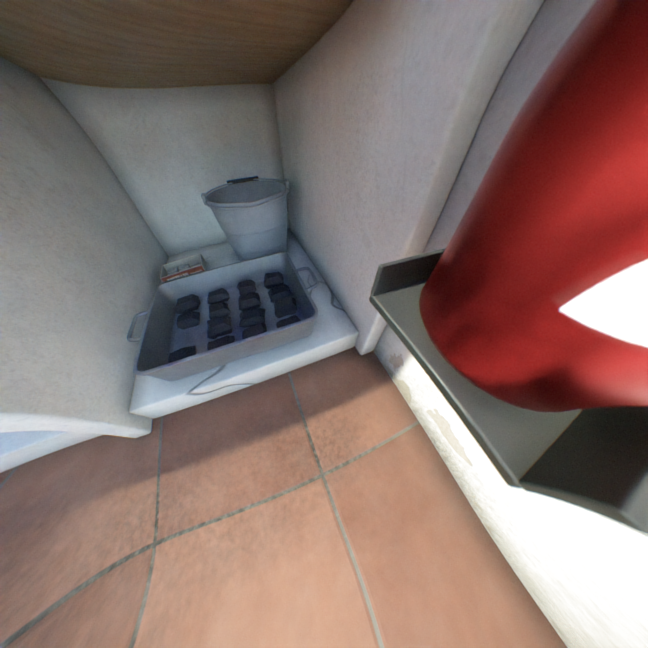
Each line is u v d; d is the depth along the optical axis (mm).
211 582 197
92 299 276
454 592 190
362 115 184
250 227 431
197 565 206
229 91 382
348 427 333
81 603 192
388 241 222
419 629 176
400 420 338
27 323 180
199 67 253
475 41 85
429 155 136
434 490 262
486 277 61
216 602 188
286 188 455
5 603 199
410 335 109
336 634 174
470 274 69
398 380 368
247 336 344
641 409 60
